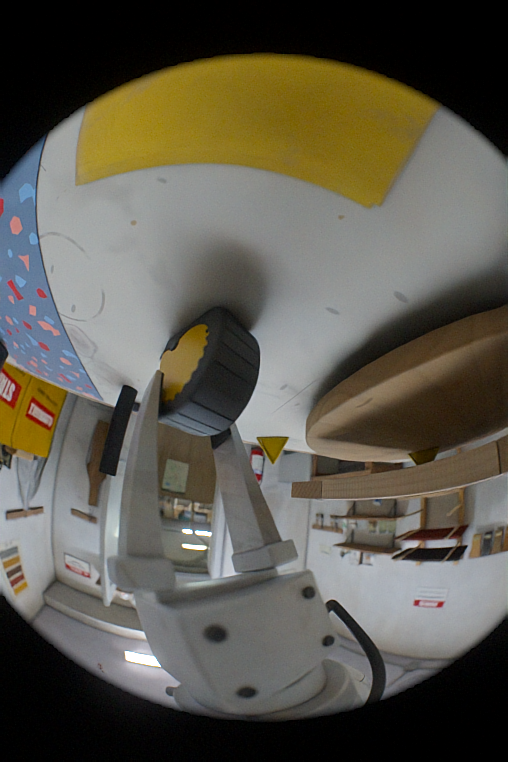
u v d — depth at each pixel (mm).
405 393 125
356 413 161
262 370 188
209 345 102
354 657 511
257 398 241
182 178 54
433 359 90
